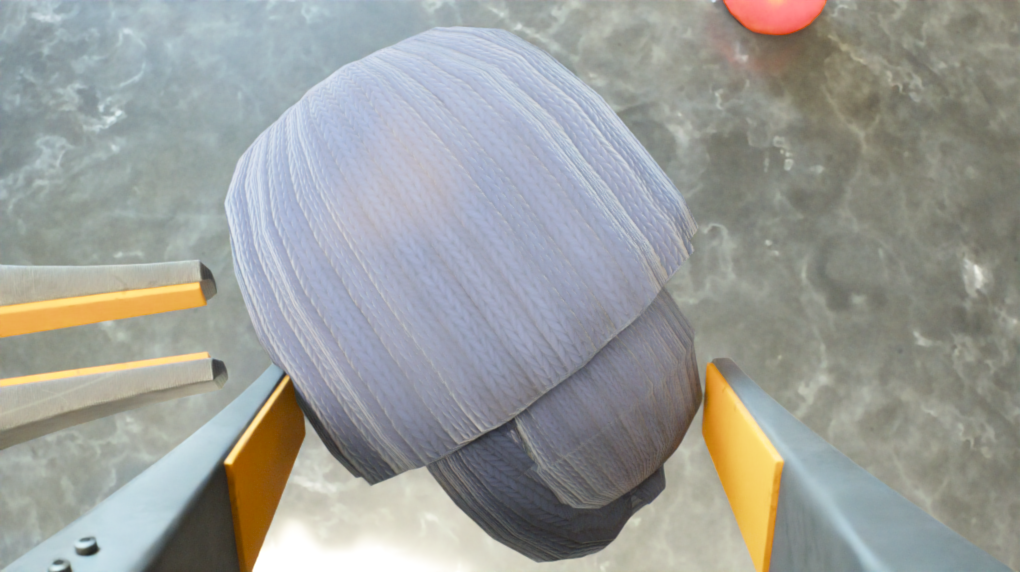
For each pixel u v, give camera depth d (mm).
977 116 464
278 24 489
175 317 453
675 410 153
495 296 136
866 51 474
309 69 482
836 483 112
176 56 487
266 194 144
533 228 138
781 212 455
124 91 483
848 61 473
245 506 127
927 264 446
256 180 148
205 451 122
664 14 482
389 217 136
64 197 470
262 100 479
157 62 487
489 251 135
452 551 422
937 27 476
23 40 495
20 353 451
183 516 105
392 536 425
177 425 440
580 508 158
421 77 144
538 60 159
